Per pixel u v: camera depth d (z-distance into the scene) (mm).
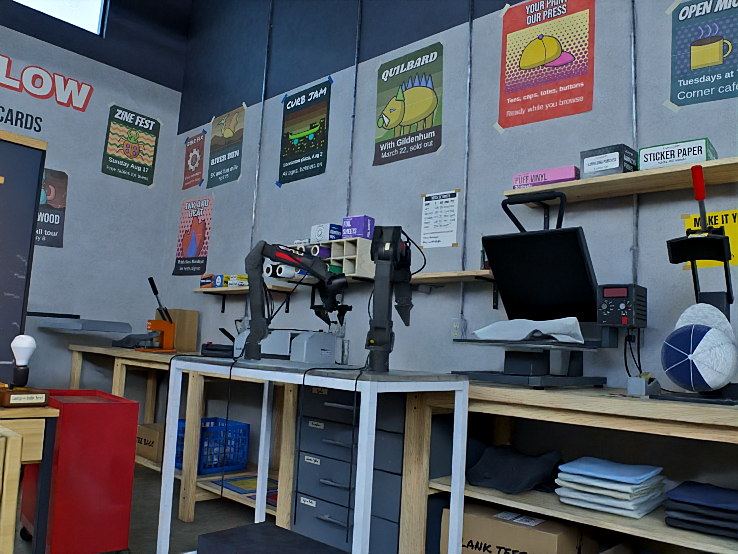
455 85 3002
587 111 2500
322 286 2218
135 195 4664
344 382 1567
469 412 2437
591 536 2028
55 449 2231
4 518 141
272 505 2688
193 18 5023
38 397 1490
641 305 2053
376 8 3472
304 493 2451
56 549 2159
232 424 3559
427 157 3071
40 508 1437
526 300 2321
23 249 1855
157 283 4778
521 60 2750
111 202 4518
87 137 4395
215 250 4327
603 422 1647
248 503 2729
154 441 3477
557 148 2576
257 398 3786
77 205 4327
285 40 4057
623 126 2385
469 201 2860
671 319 2176
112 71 4550
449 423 2331
